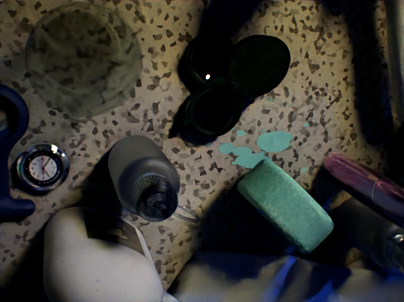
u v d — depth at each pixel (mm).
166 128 348
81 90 323
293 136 380
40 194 334
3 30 300
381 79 389
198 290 384
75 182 339
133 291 267
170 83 340
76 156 334
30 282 349
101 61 322
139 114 339
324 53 368
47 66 313
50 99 319
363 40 375
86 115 329
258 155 375
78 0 308
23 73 310
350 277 416
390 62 357
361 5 366
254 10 343
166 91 340
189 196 368
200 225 377
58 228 312
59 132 327
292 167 387
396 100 367
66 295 257
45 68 313
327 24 363
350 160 373
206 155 363
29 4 300
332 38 367
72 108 325
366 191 340
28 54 308
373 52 380
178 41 333
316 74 371
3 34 301
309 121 380
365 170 351
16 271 344
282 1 347
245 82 340
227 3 336
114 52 323
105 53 321
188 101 347
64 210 335
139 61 329
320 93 377
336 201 409
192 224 375
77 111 326
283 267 400
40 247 344
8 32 301
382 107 397
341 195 409
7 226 334
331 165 383
